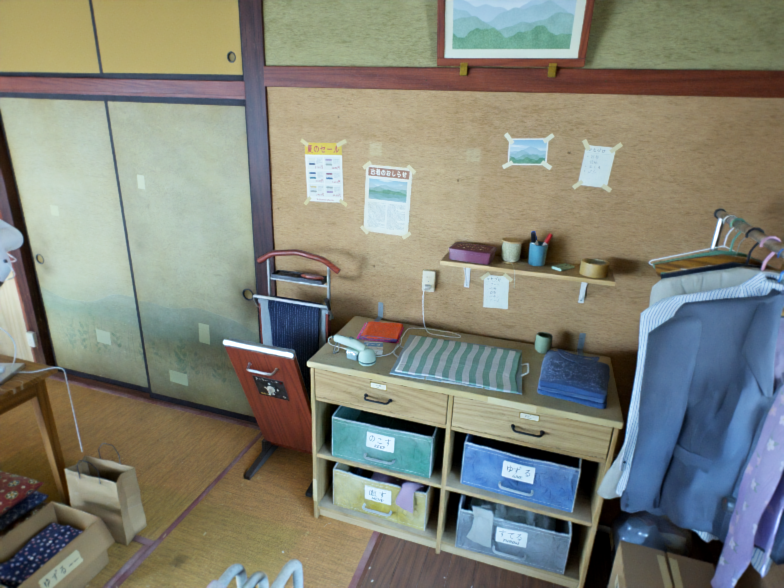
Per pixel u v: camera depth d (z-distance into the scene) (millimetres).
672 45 1675
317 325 2230
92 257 2894
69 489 2023
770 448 950
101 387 3156
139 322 2892
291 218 2345
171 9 2211
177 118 2379
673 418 1261
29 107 2686
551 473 1791
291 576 1926
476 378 1815
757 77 1613
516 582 1934
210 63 2235
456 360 1949
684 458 1270
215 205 2469
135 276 2789
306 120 2167
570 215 1949
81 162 2694
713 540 2013
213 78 2253
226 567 1954
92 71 2487
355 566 1978
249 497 2309
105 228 2791
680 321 1184
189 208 2524
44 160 2773
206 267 2610
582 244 1970
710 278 1300
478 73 1870
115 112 2480
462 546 1981
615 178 1858
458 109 1955
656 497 1362
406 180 2110
